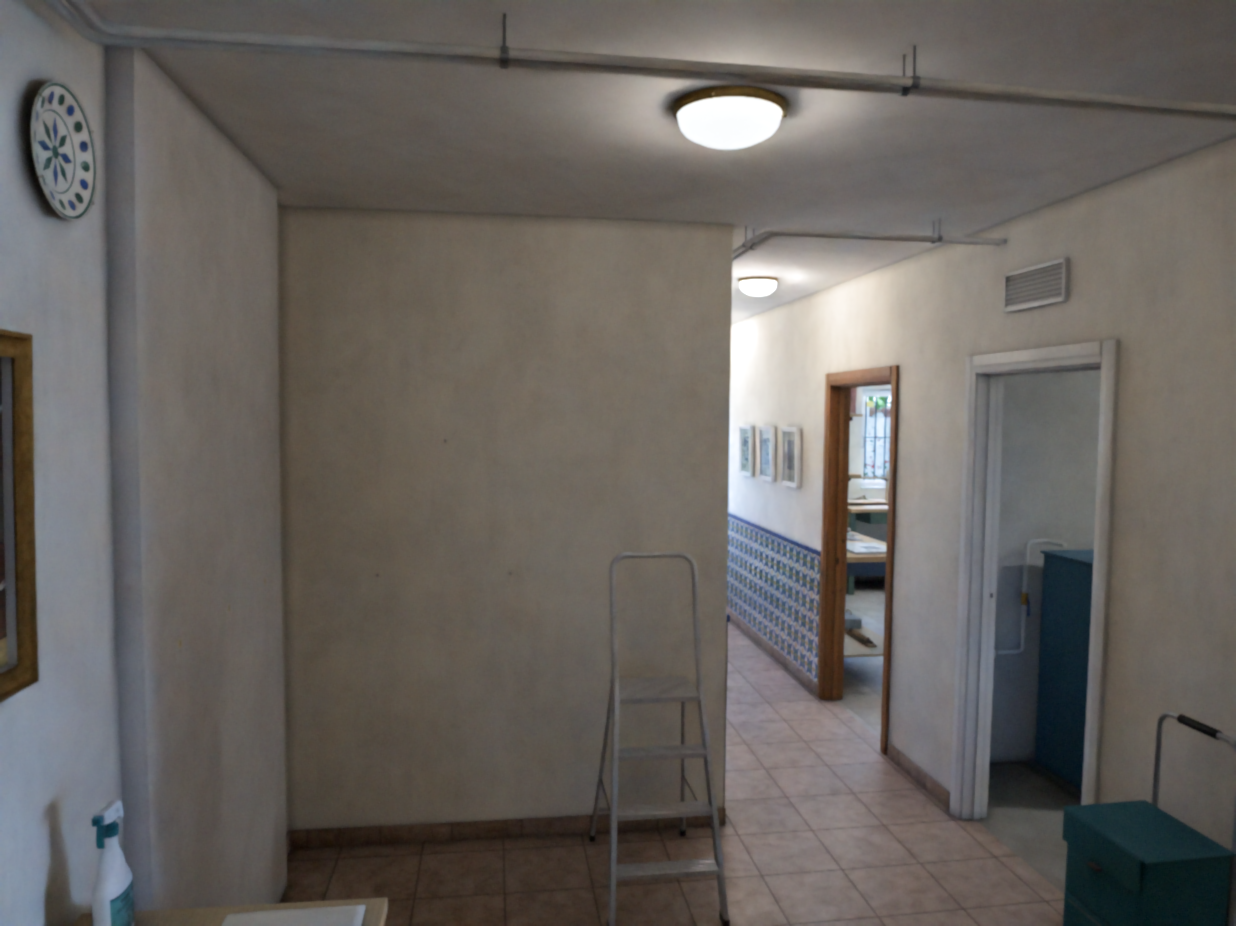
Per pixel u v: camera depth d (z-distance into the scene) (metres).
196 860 2.314
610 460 3.714
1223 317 2.508
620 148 2.674
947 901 3.258
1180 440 2.673
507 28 1.839
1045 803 4.099
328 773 3.619
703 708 3.266
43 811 1.634
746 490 7.353
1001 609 4.544
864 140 2.565
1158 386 2.764
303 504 3.542
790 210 3.458
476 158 2.791
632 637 3.773
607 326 3.679
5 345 1.423
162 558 2.091
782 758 4.642
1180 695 2.666
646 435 3.730
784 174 2.942
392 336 3.554
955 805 3.961
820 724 5.162
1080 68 2.001
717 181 3.041
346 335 3.528
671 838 3.748
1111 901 2.383
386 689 3.634
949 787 4.044
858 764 4.566
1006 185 3.033
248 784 2.819
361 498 3.574
